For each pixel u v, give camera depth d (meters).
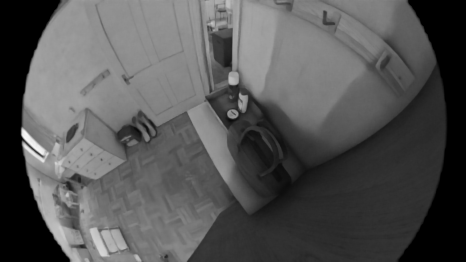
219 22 4.405
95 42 0.580
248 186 0.524
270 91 0.554
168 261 0.858
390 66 0.102
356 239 0.051
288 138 0.596
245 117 0.694
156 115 1.718
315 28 0.233
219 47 2.289
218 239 0.342
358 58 0.178
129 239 0.941
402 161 0.060
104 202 1.143
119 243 0.819
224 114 0.701
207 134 0.645
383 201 0.057
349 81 0.230
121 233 0.954
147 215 1.212
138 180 1.446
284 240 0.153
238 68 0.690
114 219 1.046
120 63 0.869
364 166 0.156
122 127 1.512
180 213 1.293
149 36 0.878
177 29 1.005
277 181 0.346
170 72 1.365
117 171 1.461
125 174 1.460
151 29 0.844
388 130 0.141
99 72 0.836
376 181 0.095
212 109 0.668
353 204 0.107
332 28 0.181
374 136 0.195
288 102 0.486
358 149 0.238
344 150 0.323
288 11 0.247
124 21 0.602
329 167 0.333
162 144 1.749
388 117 0.154
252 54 0.524
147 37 0.873
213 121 0.683
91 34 0.480
